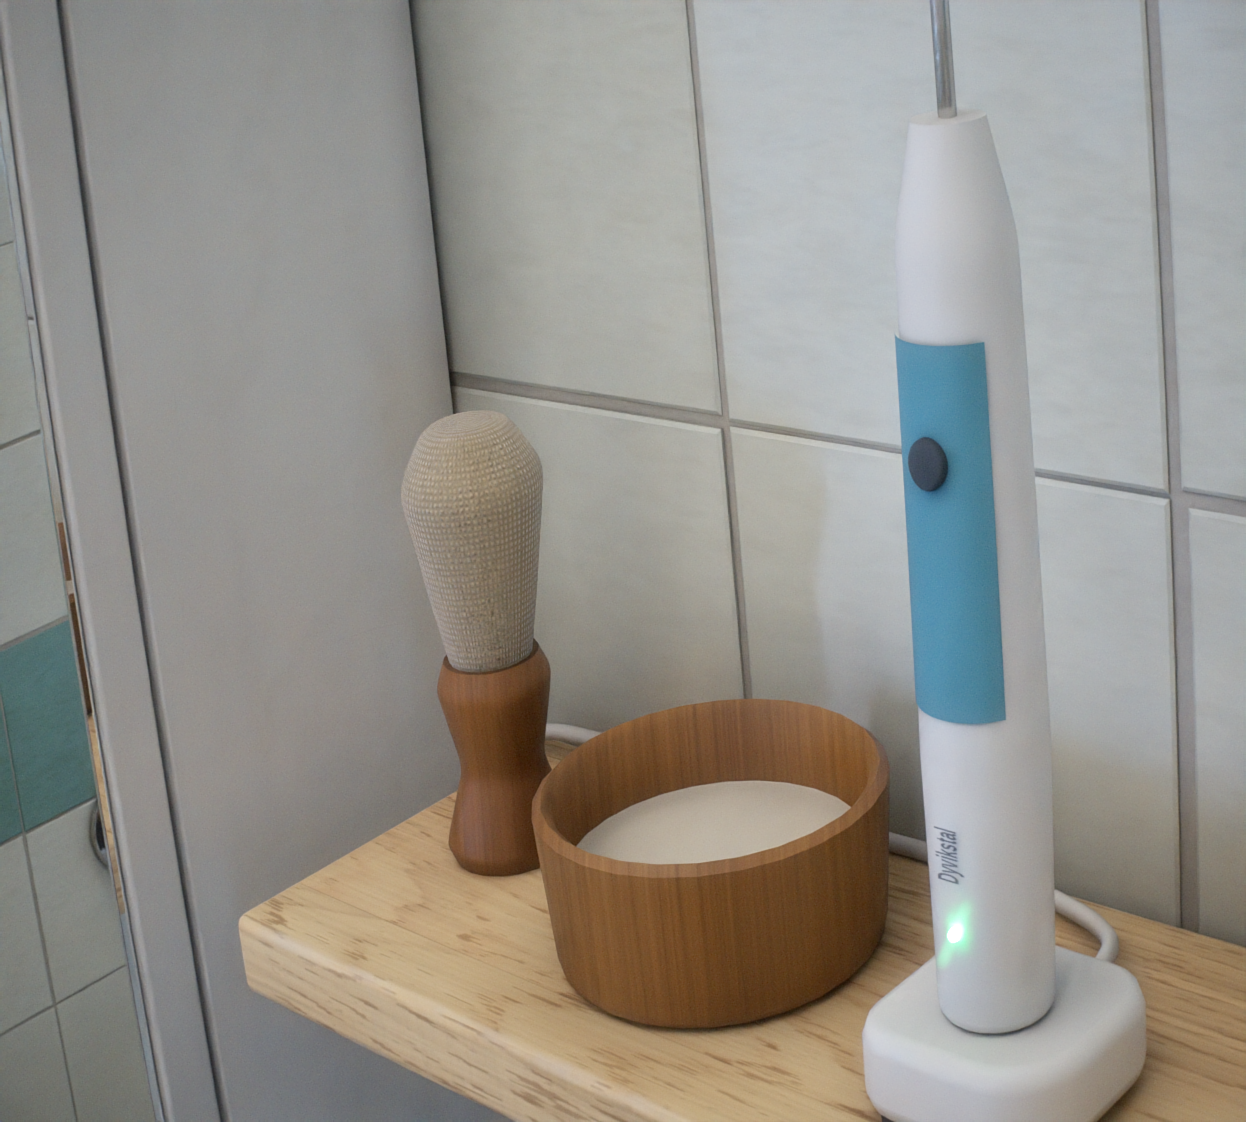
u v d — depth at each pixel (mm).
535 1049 559
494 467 617
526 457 625
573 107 658
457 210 706
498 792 642
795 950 549
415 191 705
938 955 496
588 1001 571
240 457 667
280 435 677
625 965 554
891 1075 497
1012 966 485
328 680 700
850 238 596
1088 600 568
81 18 610
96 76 616
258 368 668
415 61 703
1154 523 548
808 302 612
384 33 689
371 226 693
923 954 573
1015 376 458
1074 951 521
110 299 627
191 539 657
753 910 542
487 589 624
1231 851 554
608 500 687
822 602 635
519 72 671
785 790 618
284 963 630
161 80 632
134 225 631
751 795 619
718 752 625
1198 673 550
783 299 618
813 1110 517
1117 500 554
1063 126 539
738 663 664
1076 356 553
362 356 696
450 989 590
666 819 613
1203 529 539
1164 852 569
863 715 634
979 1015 490
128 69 623
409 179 702
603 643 705
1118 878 582
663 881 541
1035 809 479
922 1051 492
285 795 692
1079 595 570
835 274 603
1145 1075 508
